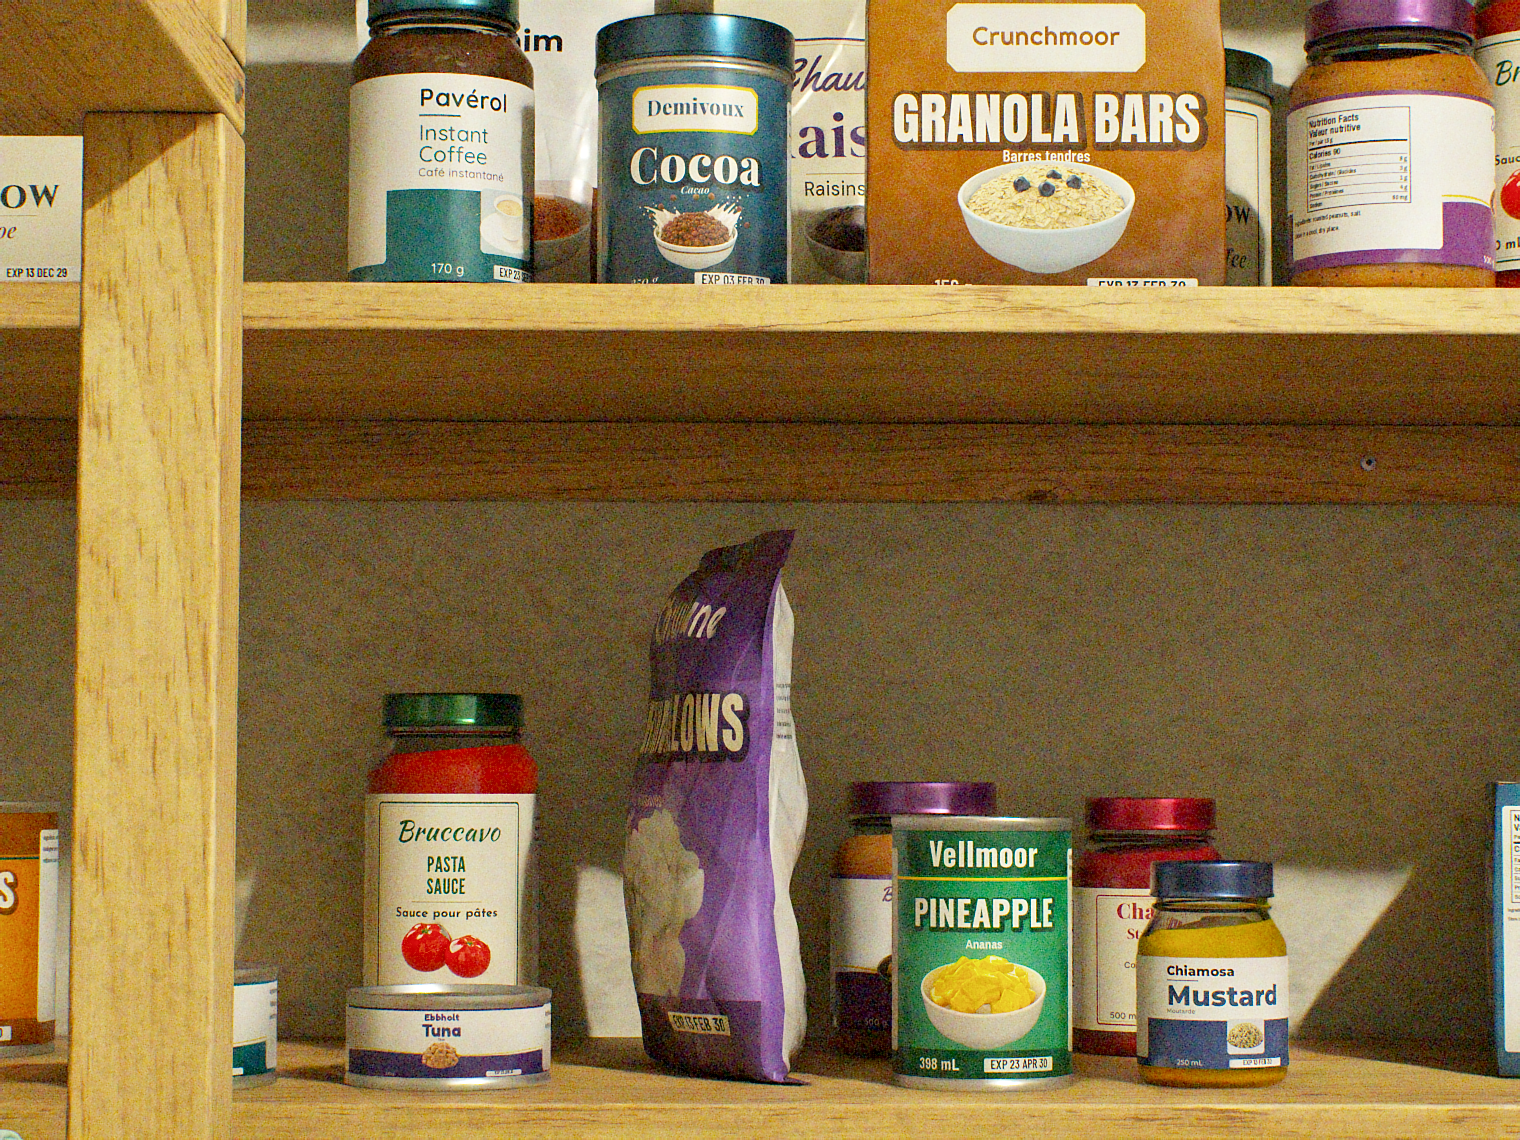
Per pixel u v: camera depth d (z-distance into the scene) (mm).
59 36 786
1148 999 1353
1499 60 1379
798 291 1292
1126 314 1294
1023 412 1567
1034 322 1293
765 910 1366
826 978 1613
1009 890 1326
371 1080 1329
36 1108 1267
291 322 1289
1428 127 1321
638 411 1567
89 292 868
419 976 1483
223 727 873
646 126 1351
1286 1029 1354
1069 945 1349
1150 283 1351
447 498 1609
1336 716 1625
